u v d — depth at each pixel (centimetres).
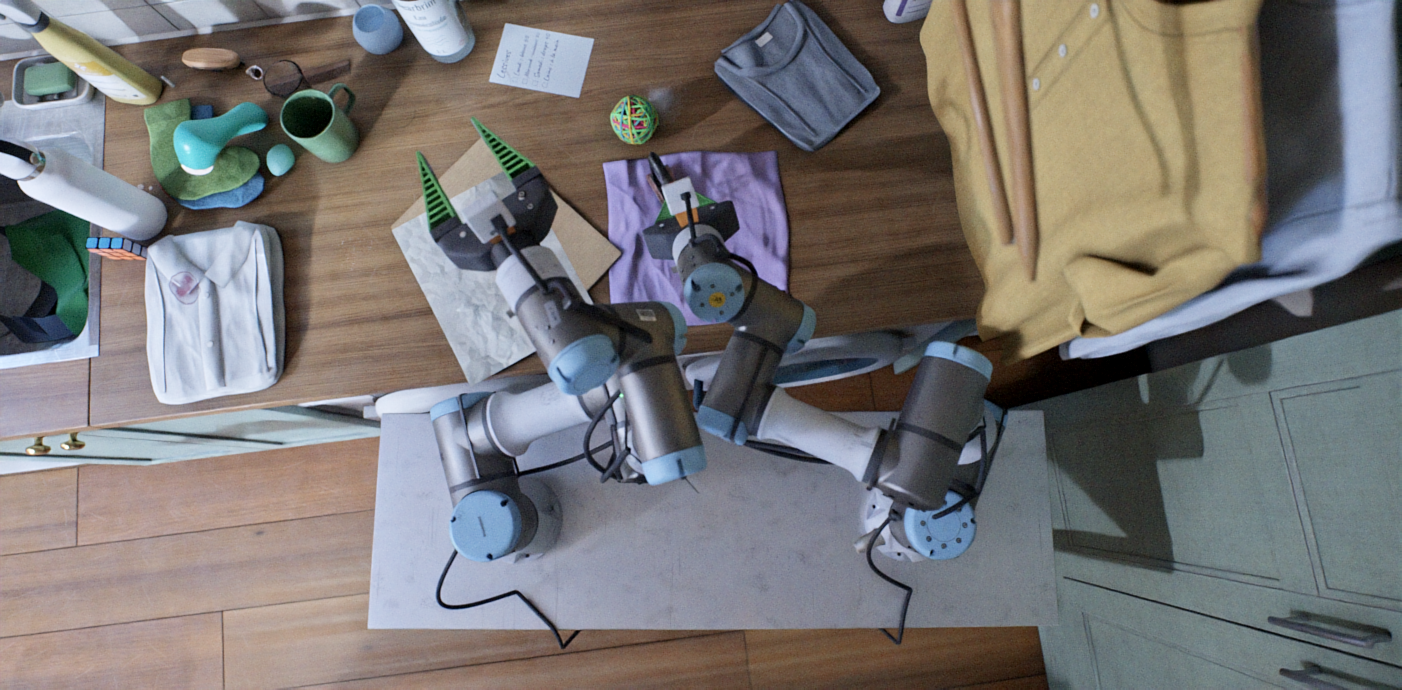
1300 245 52.2
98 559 198.6
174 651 194.5
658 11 127.6
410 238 120.1
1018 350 85.6
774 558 118.7
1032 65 69.1
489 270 79.3
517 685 193.2
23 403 115.9
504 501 101.7
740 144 123.3
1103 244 61.9
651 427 75.1
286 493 201.7
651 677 193.5
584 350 69.4
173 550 199.0
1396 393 82.0
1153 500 132.9
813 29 125.8
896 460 81.6
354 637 195.2
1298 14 49.8
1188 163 50.6
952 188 122.0
